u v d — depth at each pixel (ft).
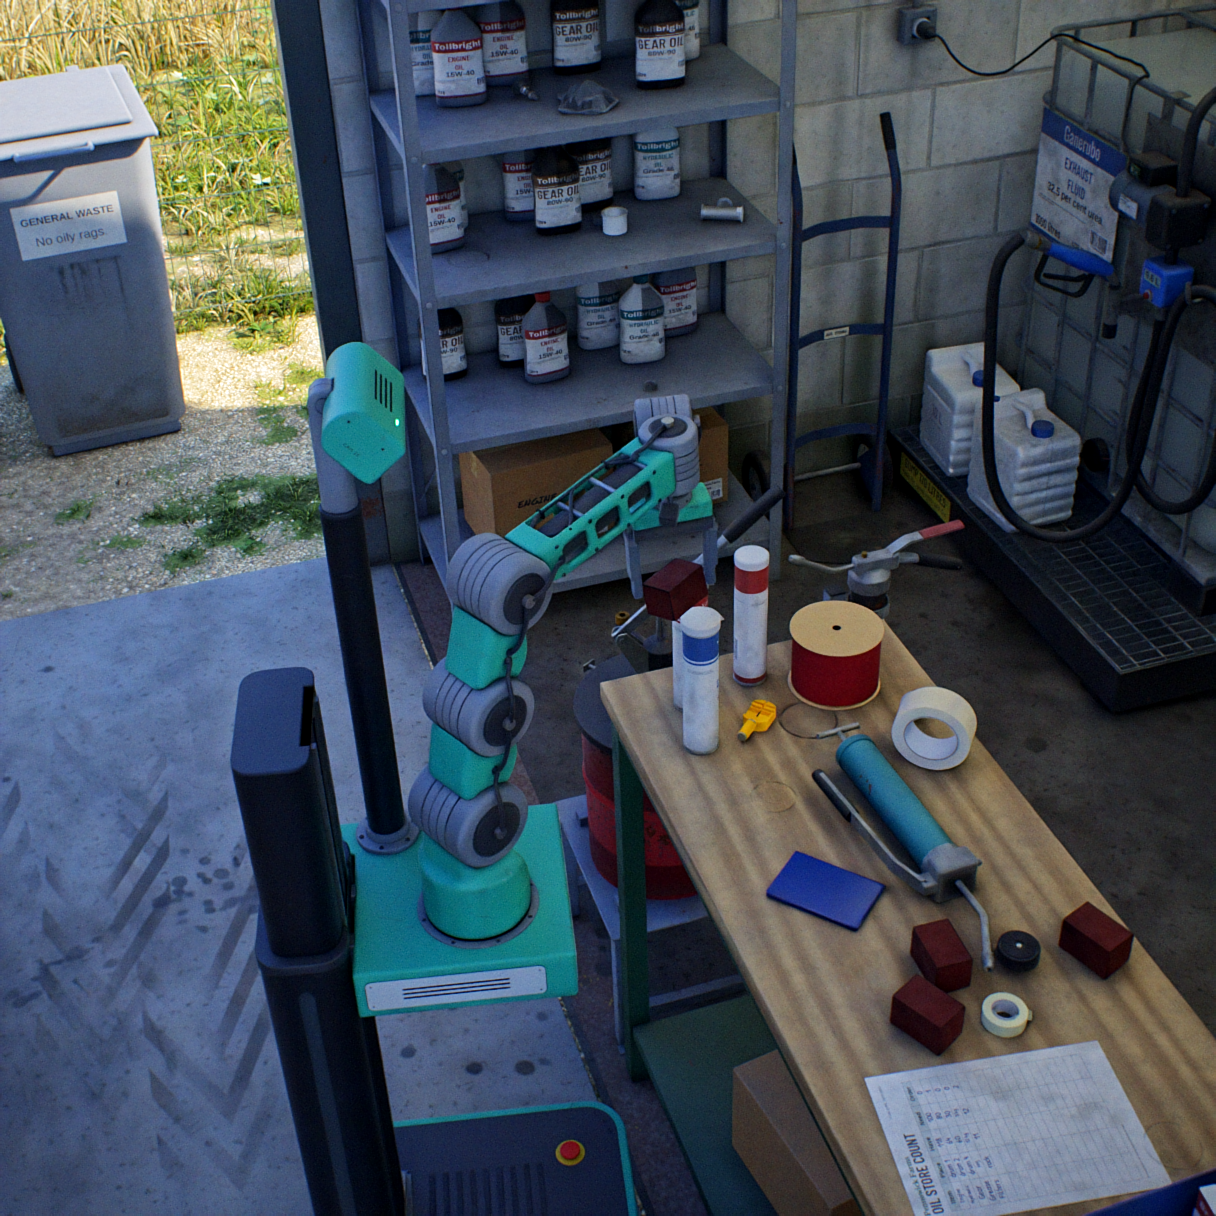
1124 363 13.548
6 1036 10.920
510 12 12.581
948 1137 6.413
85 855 12.299
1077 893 7.436
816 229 13.935
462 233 13.086
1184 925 11.274
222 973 11.290
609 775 9.884
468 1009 10.940
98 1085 10.560
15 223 15.668
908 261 15.239
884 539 15.265
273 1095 10.437
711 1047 9.947
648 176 13.662
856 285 15.211
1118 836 12.000
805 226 14.725
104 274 16.263
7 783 13.005
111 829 12.519
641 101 12.445
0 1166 10.090
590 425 13.402
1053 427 13.989
